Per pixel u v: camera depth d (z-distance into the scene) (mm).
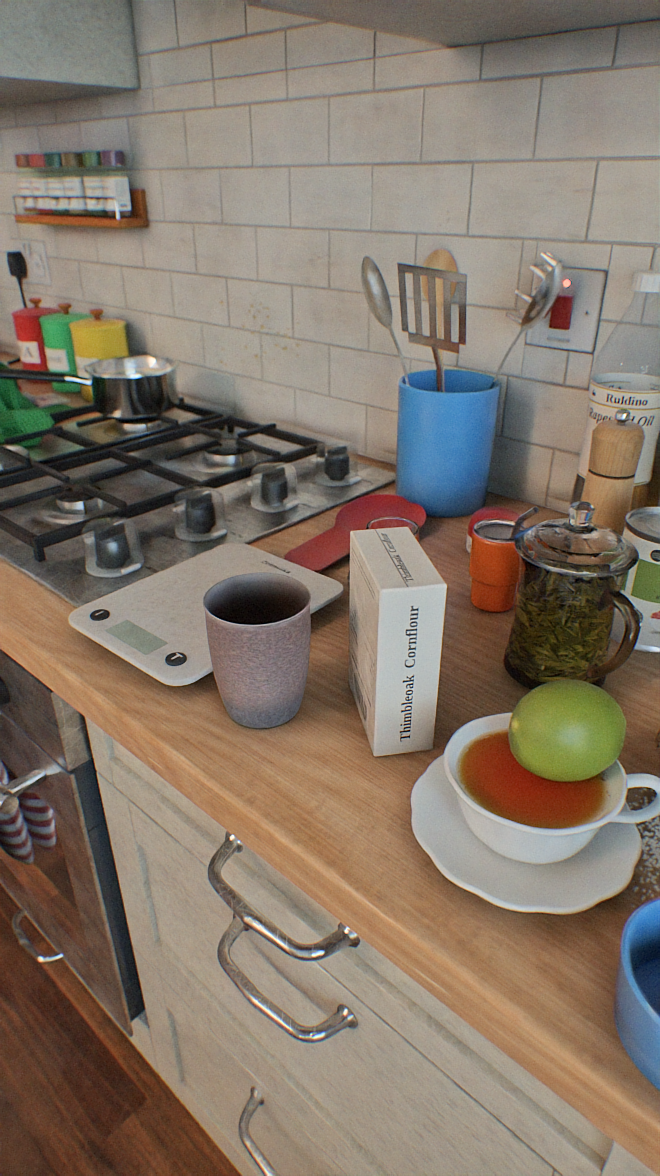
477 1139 519
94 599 731
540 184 808
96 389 1155
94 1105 1155
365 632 527
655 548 614
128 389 1136
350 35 898
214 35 1038
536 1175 484
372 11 648
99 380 1141
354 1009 576
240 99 1048
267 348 1193
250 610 586
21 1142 1111
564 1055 356
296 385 1178
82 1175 1074
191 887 719
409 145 897
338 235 1017
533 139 796
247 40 1003
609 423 702
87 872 852
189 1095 1003
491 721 484
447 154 868
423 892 435
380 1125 639
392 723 524
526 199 824
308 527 897
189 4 1048
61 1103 1158
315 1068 691
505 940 408
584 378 853
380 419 1084
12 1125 1131
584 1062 351
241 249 1153
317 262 1059
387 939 428
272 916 617
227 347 1259
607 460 696
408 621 484
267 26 974
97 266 1432
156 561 804
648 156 729
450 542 858
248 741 553
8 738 876
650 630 647
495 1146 506
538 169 804
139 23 1127
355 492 981
